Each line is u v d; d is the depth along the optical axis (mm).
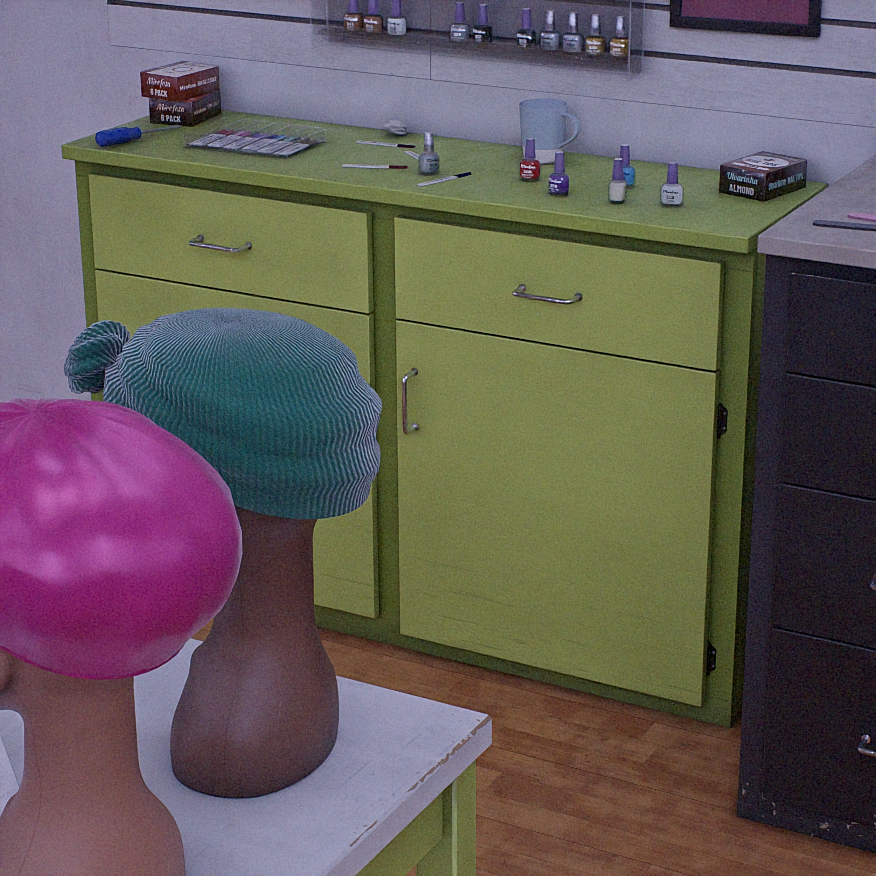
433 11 3590
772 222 3144
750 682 3055
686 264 3137
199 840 1614
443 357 3398
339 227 3412
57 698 1403
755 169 3250
